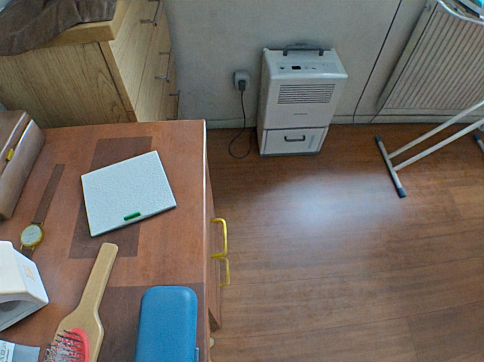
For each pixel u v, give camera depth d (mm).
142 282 351
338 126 1548
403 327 987
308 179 1347
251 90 1326
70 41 433
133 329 320
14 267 285
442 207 1278
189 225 397
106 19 426
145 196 412
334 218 1236
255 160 1403
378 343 958
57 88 515
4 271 270
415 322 996
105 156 461
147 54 712
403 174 1379
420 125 1580
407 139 1513
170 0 944
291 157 1419
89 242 378
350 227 1213
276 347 952
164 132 493
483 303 1025
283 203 1271
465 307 1020
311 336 973
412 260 1133
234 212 1240
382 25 1074
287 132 1262
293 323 997
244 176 1347
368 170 1386
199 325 326
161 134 490
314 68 1031
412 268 1114
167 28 997
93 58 472
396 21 1058
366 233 1199
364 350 946
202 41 1094
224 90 1314
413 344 952
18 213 397
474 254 1146
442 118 1570
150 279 354
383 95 1342
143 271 359
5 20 406
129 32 561
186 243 382
